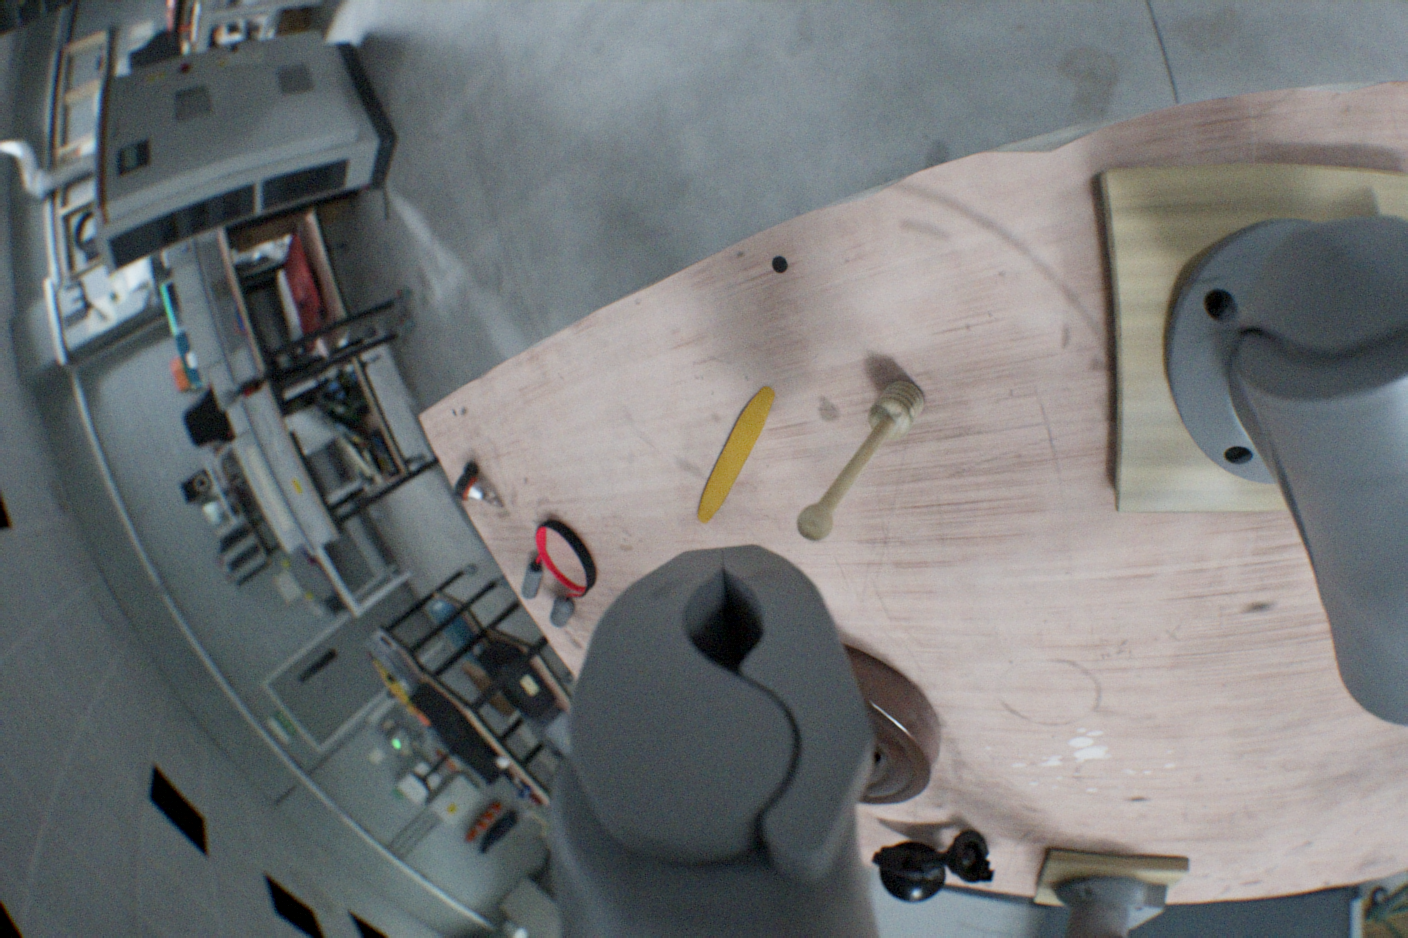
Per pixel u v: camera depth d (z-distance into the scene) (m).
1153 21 0.576
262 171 1.100
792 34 0.870
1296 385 0.067
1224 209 0.138
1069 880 0.371
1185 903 1.427
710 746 0.089
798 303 0.256
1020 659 0.295
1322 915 0.926
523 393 0.404
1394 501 0.052
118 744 0.957
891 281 0.230
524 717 2.389
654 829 0.070
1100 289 0.188
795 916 0.065
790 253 0.245
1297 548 0.183
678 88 1.029
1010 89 0.761
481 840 4.877
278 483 1.484
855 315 0.245
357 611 3.733
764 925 0.062
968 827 0.420
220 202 1.011
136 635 1.986
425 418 0.535
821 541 0.323
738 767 0.084
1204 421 0.163
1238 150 0.135
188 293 1.137
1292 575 0.189
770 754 0.087
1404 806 0.174
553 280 1.491
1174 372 0.166
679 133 1.085
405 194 1.690
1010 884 0.455
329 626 3.934
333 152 1.341
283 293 3.310
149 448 2.366
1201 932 1.251
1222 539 0.204
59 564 1.076
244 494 3.139
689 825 0.072
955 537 0.277
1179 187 0.143
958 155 0.864
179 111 0.752
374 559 4.385
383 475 2.231
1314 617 0.189
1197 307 0.150
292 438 1.529
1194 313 0.151
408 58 1.344
